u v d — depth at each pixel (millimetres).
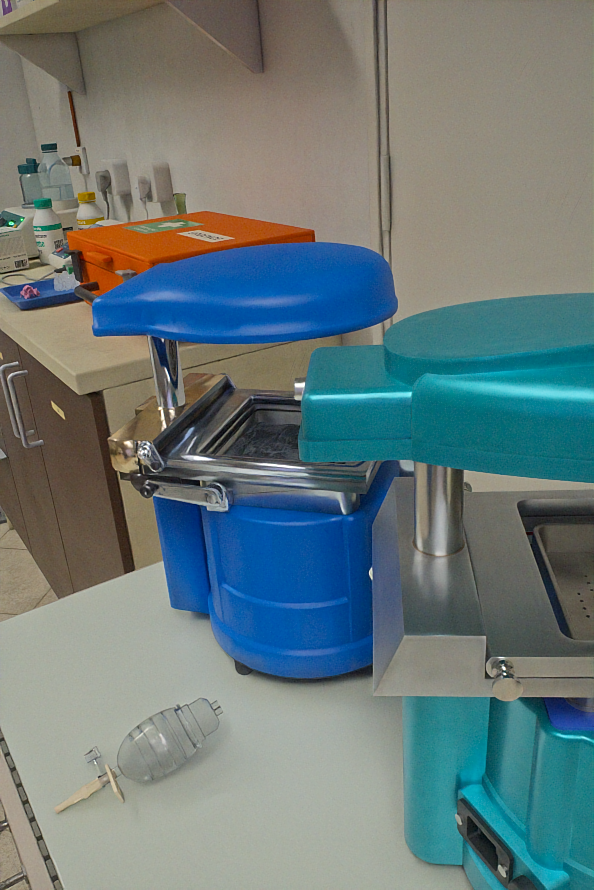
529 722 347
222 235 1210
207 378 648
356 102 1089
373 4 996
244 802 492
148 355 1110
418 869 442
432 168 999
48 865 461
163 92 1596
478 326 322
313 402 307
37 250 1888
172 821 483
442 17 915
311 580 540
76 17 1599
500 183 911
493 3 849
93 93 1928
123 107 1793
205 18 1186
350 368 330
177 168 1640
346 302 483
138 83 1687
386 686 318
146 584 723
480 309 343
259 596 556
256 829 473
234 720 557
